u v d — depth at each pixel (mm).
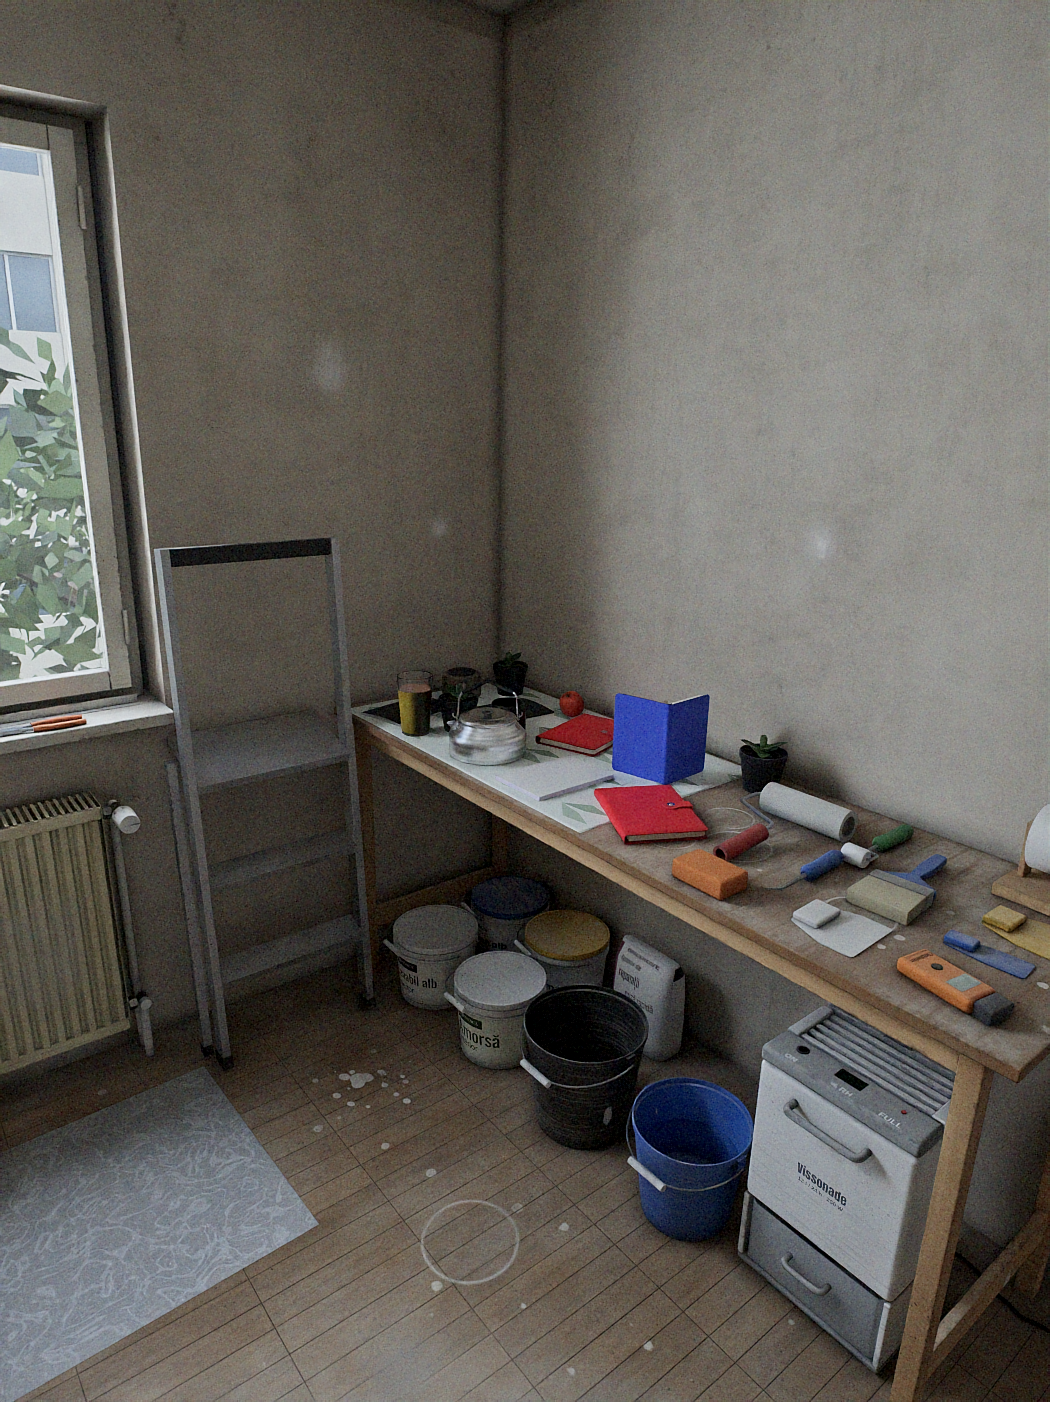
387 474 2362
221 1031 2166
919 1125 1373
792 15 1647
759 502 1895
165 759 2170
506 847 2810
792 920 1380
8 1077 2111
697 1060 2253
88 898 1997
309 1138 1982
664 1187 1672
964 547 1569
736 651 2012
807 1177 1521
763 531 1900
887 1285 1424
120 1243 1710
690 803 1755
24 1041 1984
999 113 1403
